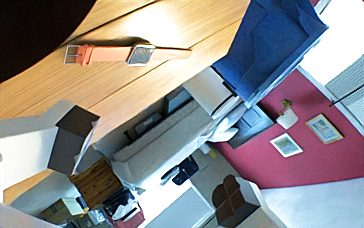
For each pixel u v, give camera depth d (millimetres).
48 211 2579
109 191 2217
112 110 324
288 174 3228
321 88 1852
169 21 245
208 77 1779
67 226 3311
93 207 2115
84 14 109
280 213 2870
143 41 242
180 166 4323
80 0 106
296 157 2809
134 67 272
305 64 1877
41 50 110
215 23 328
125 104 338
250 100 1025
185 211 4547
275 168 3461
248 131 3329
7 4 96
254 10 922
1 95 156
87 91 243
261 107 2730
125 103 336
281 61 866
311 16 887
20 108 185
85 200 2148
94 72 225
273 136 2983
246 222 74
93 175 2271
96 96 264
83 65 189
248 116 3077
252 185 84
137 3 188
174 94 2388
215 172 4976
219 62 1149
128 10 188
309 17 875
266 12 903
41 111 211
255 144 3546
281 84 2275
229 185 82
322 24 866
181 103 2560
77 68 202
